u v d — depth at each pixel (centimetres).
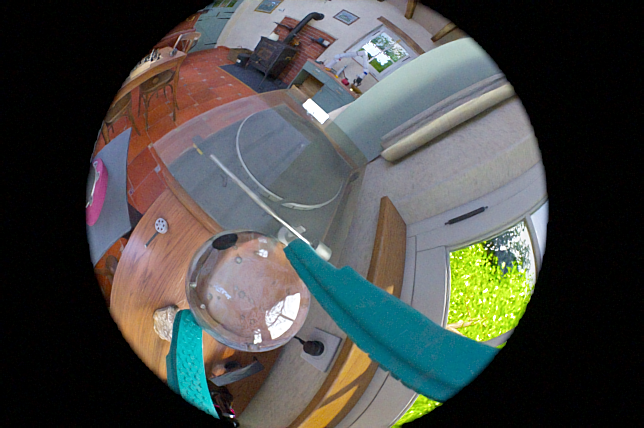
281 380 15.8
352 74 161.6
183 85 76.9
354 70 154.6
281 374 17.5
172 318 10.9
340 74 168.1
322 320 26.2
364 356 14.5
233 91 127.3
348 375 11.4
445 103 25.3
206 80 101.6
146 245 13.5
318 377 13.9
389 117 47.5
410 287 25.7
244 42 128.3
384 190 43.8
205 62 100.2
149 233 14.8
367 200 48.1
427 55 18.3
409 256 31.8
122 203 9.4
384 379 11.5
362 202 49.8
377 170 57.1
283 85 198.7
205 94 99.7
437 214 32.0
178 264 17.9
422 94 33.2
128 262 8.4
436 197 28.9
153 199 56.7
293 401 9.1
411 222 38.4
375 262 24.2
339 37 109.7
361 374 12.5
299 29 96.6
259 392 12.6
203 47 86.3
